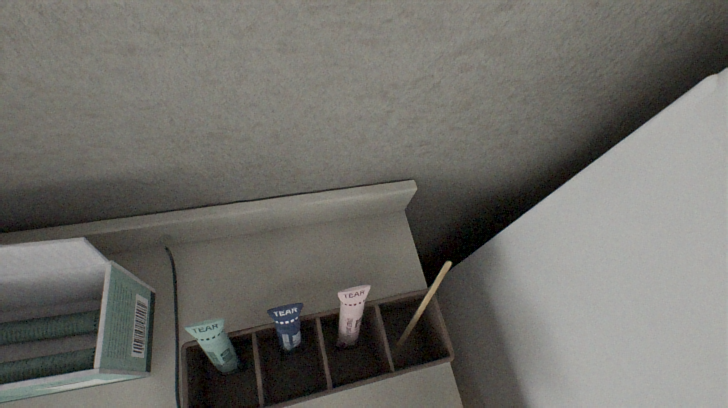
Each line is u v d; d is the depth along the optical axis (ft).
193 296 1.387
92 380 1.046
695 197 0.847
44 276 1.047
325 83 0.918
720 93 0.774
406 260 1.567
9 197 1.055
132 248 1.399
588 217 1.136
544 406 1.468
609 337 1.124
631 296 1.034
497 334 1.723
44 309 1.290
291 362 1.321
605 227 1.083
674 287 0.920
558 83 1.138
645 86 1.267
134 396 1.229
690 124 0.837
